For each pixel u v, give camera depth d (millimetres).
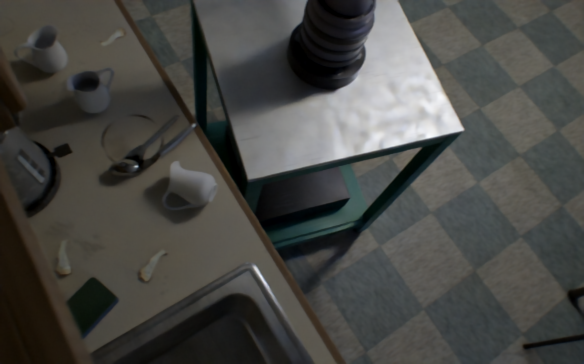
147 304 906
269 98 1177
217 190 1030
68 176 988
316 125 1166
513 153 2344
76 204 965
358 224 1888
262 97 1175
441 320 1918
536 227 2182
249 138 1119
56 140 1017
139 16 2319
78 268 913
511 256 2096
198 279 942
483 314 1959
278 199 1755
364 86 1243
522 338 1943
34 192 909
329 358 919
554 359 1927
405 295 1938
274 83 1199
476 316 1950
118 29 1164
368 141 1171
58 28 1140
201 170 1044
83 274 910
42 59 1031
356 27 1061
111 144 1035
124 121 1064
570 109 2535
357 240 2006
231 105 1150
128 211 977
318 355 918
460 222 2127
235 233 995
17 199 286
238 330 1074
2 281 238
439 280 1991
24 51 1098
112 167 981
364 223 1895
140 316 895
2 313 232
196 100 1722
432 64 2507
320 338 933
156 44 2265
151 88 1112
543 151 2381
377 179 2150
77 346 242
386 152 1205
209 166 1051
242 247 985
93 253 930
